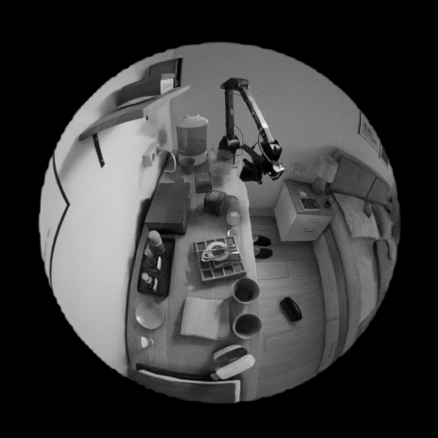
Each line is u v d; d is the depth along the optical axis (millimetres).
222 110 953
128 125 458
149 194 818
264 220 1823
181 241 676
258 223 1794
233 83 535
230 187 886
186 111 947
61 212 188
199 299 514
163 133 904
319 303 1241
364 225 1032
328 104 732
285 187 1427
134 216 649
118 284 477
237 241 691
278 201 1610
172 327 465
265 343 1045
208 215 764
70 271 225
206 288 566
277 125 1023
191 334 431
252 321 463
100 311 319
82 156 254
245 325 481
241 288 557
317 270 1465
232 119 763
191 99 868
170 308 509
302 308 1229
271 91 788
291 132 1054
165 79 314
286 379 714
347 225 1181
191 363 380
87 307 258
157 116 730
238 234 712
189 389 205
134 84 261
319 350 889
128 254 587
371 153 939
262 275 1442
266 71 637
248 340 449
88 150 273
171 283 567
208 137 1137
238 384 246
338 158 1103
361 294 763
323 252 1416
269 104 884
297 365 828
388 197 1373
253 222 1798
